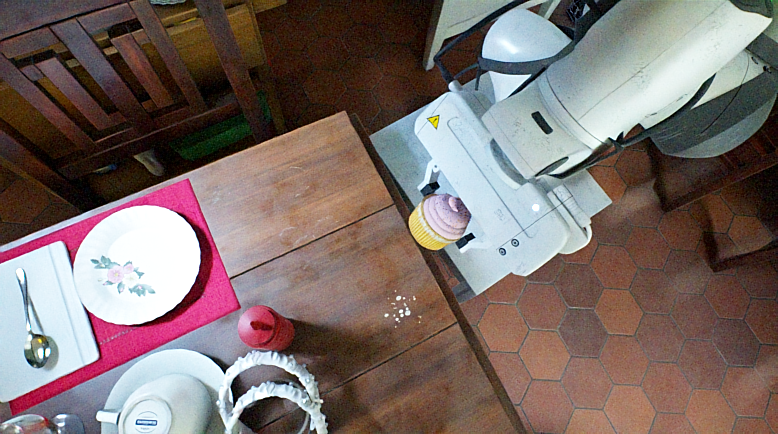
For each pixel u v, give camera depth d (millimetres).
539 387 1452
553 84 353
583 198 980
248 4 895
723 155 1585
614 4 355
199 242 762
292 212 795
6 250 733
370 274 771
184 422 606
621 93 323
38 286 712
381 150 978
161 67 893
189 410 618
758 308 1599
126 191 1342
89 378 683
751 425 1468
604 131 346
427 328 750
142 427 585
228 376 631
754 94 362
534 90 362
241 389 697
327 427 690
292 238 780
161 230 758
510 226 432
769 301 1611
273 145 834
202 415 643
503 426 710
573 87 342
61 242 737
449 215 472
